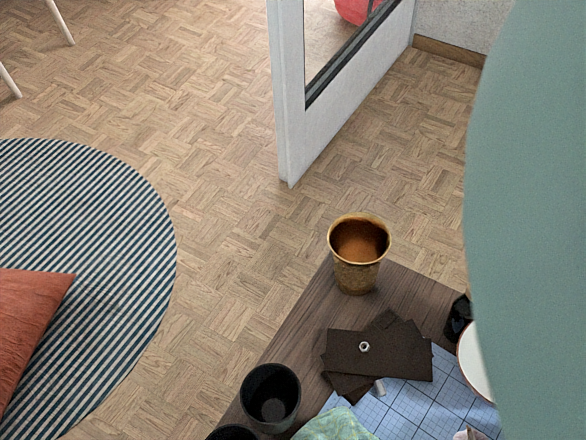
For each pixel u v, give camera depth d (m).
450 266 1.984
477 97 0.137
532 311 0.091
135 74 2.580
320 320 1.045
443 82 2.520
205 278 1.972
